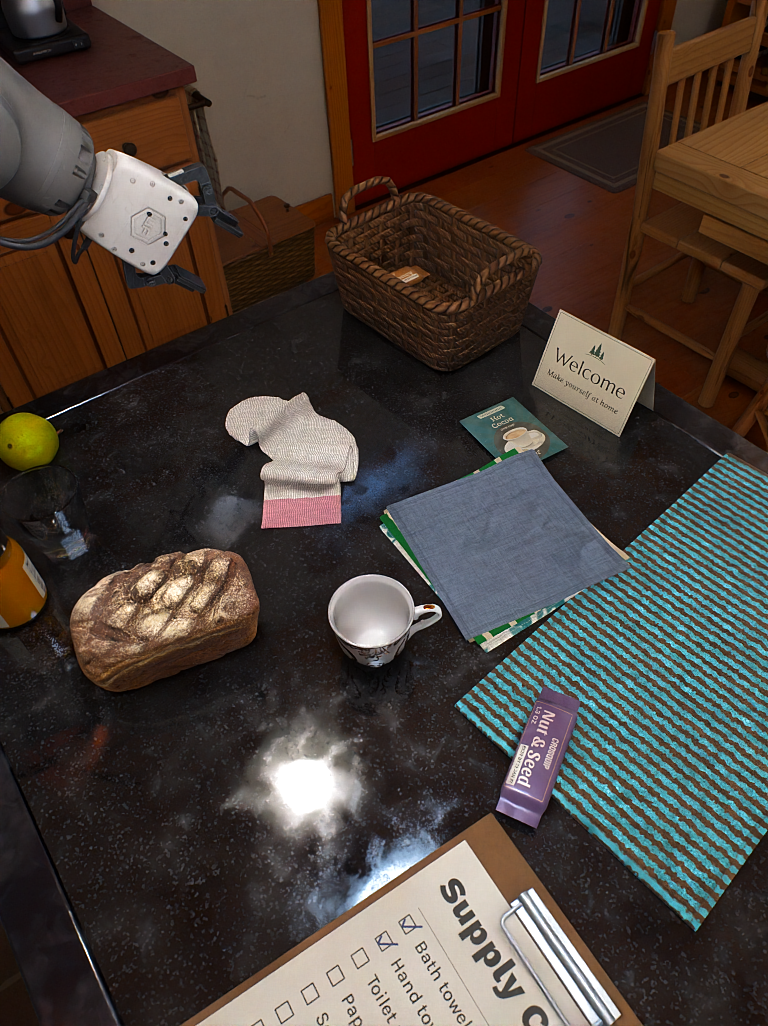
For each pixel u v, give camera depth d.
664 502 0.856
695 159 1.758
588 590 0.776
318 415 0.965
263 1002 0.550
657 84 1.935
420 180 3.324
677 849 0.610
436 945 0.571
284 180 2.899
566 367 0.951
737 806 0.631
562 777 0.651
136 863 0.620
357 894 0.600
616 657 0.725
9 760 0.681
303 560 0.818
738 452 0.903
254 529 0.849
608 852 0.614
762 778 0.645
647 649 0.730
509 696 0.702
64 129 0.715
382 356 1.044
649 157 2.059
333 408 0.977
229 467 0.914
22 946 0.583
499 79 3.231
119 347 2.192
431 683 0.718
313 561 0.817
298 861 0.617
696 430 0.929
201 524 0.856
